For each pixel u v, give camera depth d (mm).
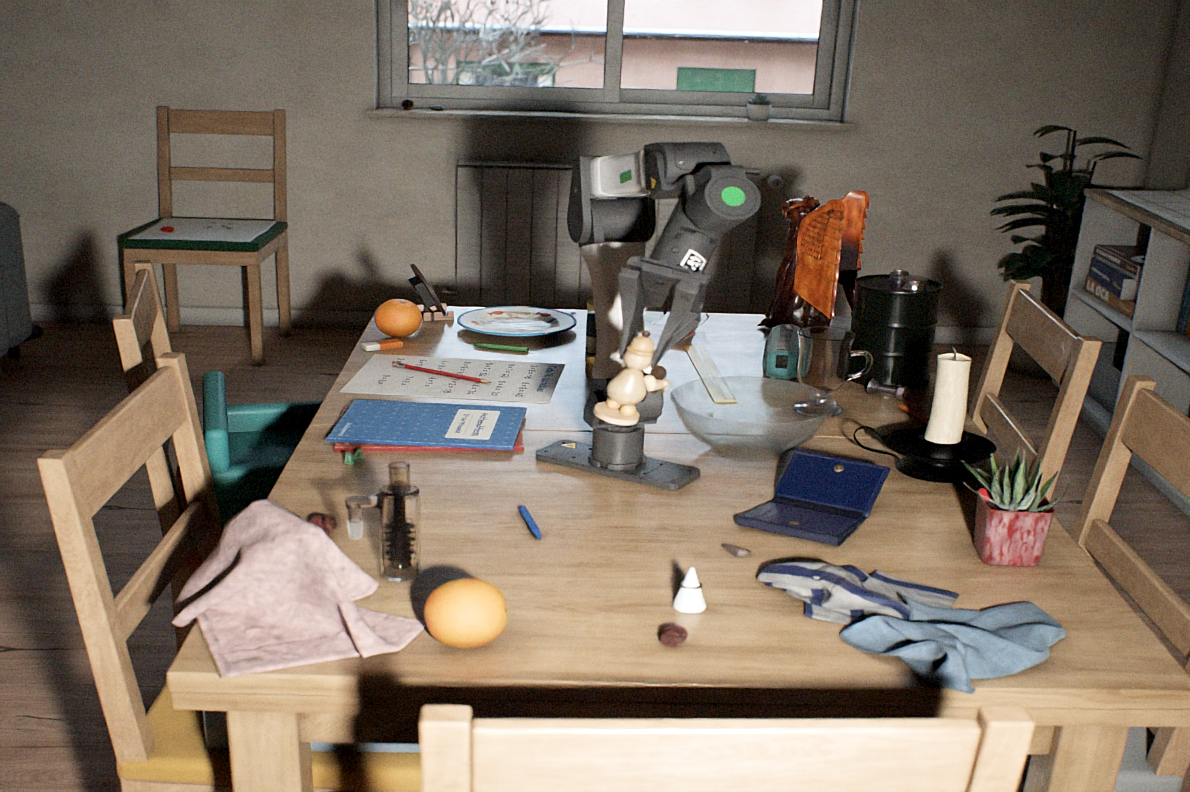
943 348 4833
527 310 2470
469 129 4577
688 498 1663
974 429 1949
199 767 1503
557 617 1350
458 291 4679
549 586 1417
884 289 2094
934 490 1714
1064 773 1327
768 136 4604
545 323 2420
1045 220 4396
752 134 4600
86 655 2543
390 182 4643
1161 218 3585
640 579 1440
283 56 4471
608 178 1610
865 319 2107
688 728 936
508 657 1269
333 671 1233
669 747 940
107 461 1483
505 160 4621
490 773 945
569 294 4690
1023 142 4626
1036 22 4469
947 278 4812
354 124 4563
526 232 4601
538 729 929
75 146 4574
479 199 4554
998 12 4454
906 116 4585
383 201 4669
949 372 1717
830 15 4529
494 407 1942
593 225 1653
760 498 1670
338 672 1232
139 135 4564
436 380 2088
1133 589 1683
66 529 1390
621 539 1538
